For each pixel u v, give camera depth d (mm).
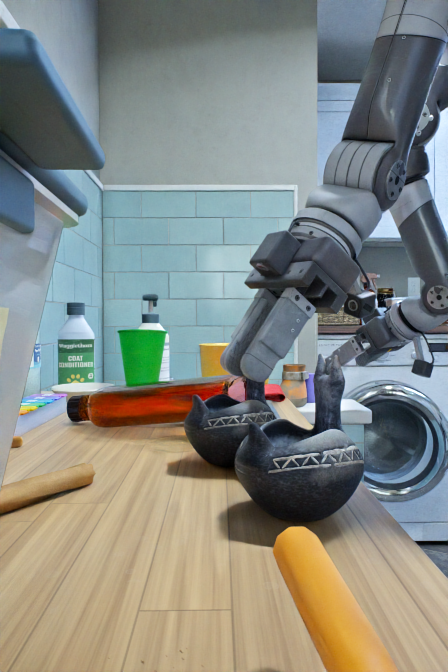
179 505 347
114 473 421
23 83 117
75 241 1541
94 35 1831
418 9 467
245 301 1907
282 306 441
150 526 312
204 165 1905
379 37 490
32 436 558
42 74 115
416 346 849
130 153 1900
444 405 2345
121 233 1896
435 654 191
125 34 1891
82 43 1668
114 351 1906
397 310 856
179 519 323
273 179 1910
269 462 300
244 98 1902
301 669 183
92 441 534
